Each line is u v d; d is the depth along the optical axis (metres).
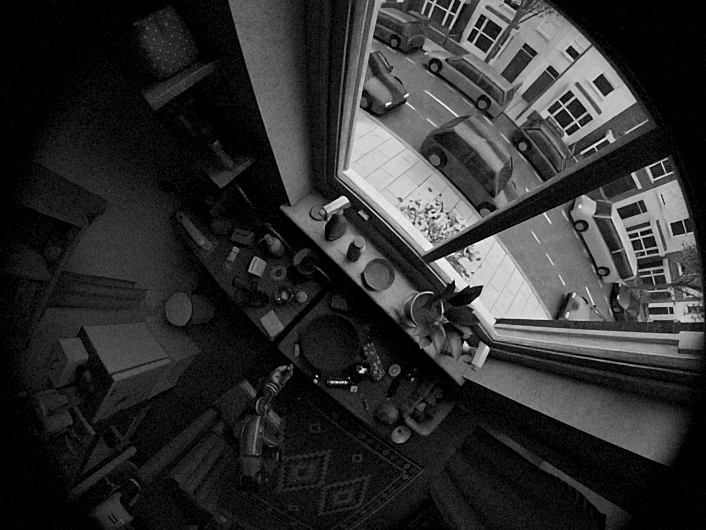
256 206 0.859
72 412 0.475
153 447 1.216
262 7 0.123
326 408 1.542
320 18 0.165
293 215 0.695
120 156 0.409
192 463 0.432
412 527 1.388
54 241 0.245
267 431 0.729
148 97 0.157
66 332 0.520
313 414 1.520
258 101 0.266
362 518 1.462
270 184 0.664
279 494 1.381
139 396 0.887
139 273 0.855
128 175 0.486
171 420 1.300
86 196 0.351
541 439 0.514
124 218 0.585
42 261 0.253
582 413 0.275
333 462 1.497
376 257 0.727
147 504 1.071
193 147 0.409
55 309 0.426
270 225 0.727
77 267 0.472
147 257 0.847
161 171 0.608
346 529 1.421
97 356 0.575
